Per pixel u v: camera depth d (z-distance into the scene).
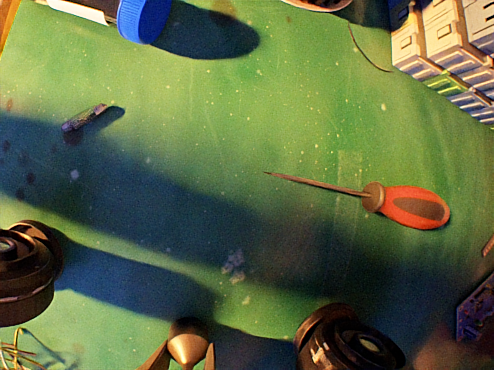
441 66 0.060
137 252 0.133
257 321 0.116
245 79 0.113
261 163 0.114
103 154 0.135
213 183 0.121
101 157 0.135
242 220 0.117
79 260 0.142
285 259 0.112
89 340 0.145
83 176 0.138
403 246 0.088
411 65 0.073
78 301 0.144
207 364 0.090
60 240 0.145
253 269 0.117
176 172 0.125
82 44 0.135
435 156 0.078
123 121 0.131
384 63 0.086
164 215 0.128
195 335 0.109
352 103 0.096
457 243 0.071
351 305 0.099
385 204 0.078
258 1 0.106
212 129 0.119
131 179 0.131
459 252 0.070
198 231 0.124
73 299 0.145
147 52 0.125
